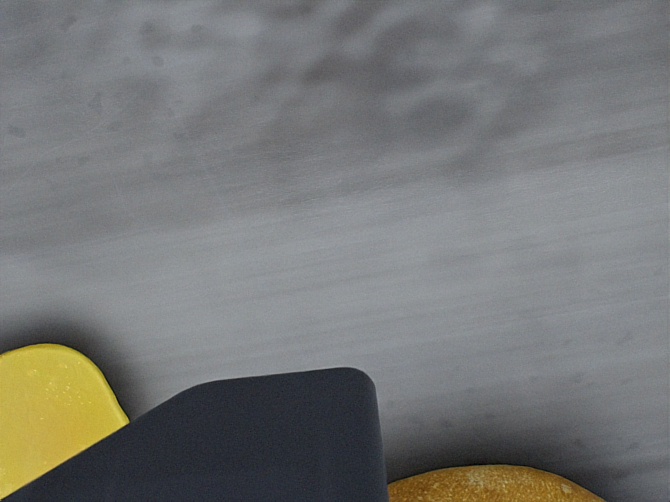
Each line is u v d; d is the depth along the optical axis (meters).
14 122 0.149
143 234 0.159
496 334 0.169
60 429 0.175
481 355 0.171
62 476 0.056
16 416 0.173
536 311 0.166
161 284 0.164
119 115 0.149
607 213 0.156
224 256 0.161
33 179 0.154
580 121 0.148
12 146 0.151
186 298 0.165
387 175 0.153
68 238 0.160
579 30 0.141
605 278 0.163
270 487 0.053
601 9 0.140
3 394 0.170
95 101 0.147
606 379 0.173
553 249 0.160
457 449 0.182
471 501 0.167
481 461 0.183
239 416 0.060
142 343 0.170
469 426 0.179
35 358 0.165
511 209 0.156
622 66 0.144
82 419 0.172
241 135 0.150
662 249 0.160
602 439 0.180
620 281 0.163
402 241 0.159
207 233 0.159
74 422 0.173
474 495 0.168
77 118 0.149
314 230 0.158
